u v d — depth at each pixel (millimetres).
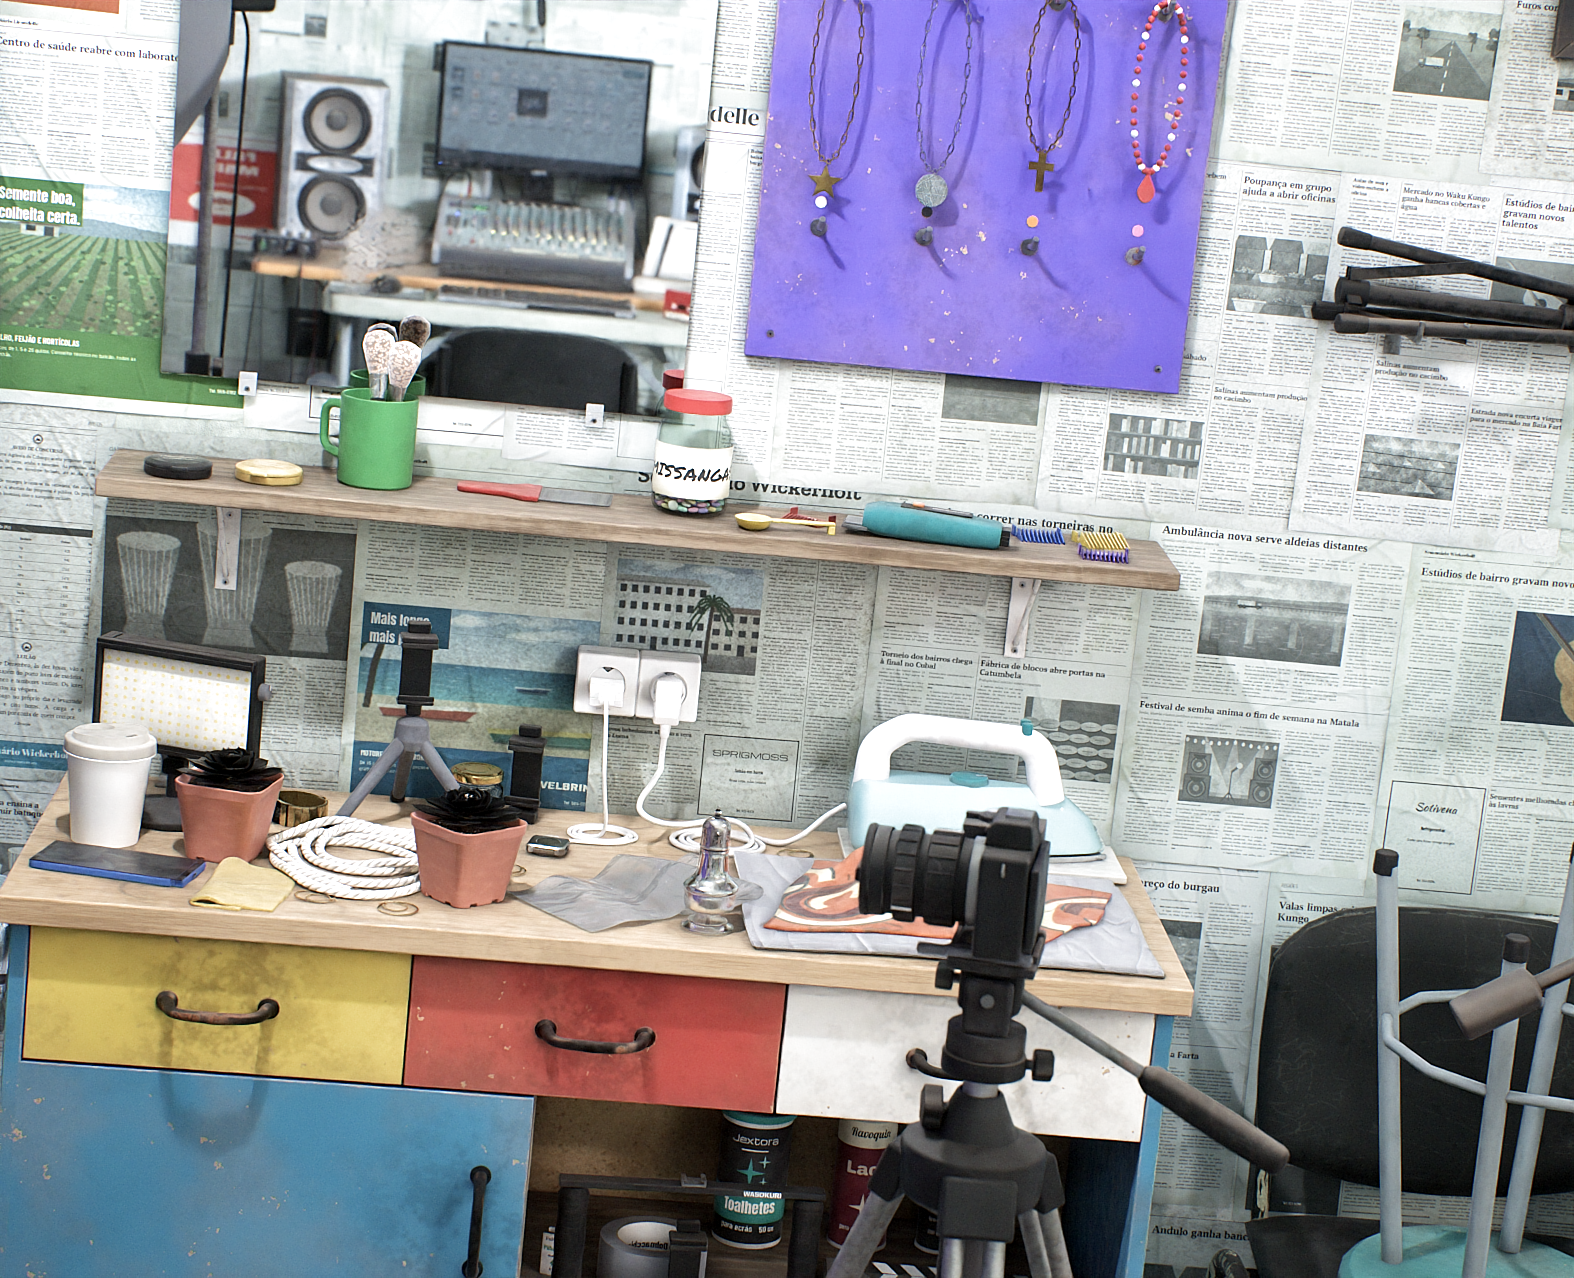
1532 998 3169
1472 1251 3661
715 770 3979
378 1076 3580
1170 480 3930
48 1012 3551
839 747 3981
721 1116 4058
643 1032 3576
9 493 3879
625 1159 4064
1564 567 3972
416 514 3732
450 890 3596
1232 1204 4119
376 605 3923
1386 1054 3770
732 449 3821
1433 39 3838
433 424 3882
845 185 3830
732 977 3553
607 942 3541
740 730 3971
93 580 3903
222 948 3545
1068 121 3825
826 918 3638
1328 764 4009
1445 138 3862
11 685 3925
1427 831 4030
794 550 3757
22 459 3872
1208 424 3919
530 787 3920
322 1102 3584
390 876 3680
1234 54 3831
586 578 3927
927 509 3801
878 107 3814
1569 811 4033
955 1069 2573
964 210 3841
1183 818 4014
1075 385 3902
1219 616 3967
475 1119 3595
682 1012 3580
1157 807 4010
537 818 3928
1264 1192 4010
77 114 3795
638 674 3928
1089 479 3925
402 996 3563
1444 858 4038
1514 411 3930
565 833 3891
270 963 3550
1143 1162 3635
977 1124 2580
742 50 3808
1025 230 3849
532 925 3568
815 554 3759
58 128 3797
